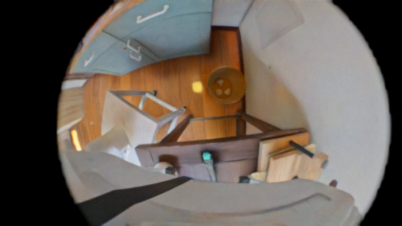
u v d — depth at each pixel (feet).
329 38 0.304
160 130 3.126
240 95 2.328
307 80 0.832
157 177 0.170
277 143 0.817
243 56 2.564
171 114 1.824
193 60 2.686
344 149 0.450
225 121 3.365
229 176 0.936
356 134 0.320
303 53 0.740
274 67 1.385
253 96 2.417
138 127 1.147
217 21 1.972
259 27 1.336
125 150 1.120
